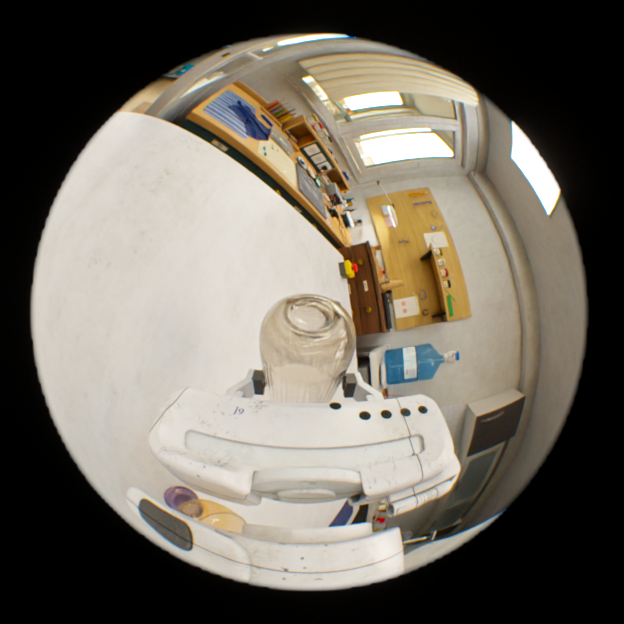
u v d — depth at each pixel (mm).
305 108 737
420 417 104
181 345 225
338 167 1205
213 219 300
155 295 196
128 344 151
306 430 100
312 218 1072
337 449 90
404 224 1506
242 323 342
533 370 673
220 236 315
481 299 1162
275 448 88
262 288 409
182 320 233
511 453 518
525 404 645
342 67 265
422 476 61
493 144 406
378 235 1617
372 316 1189
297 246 585
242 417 104
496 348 1044
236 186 358
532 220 489
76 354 70
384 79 305
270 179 711
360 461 81
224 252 322
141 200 160
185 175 230
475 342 1166
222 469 59
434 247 1372
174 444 69
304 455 85
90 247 93
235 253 347
